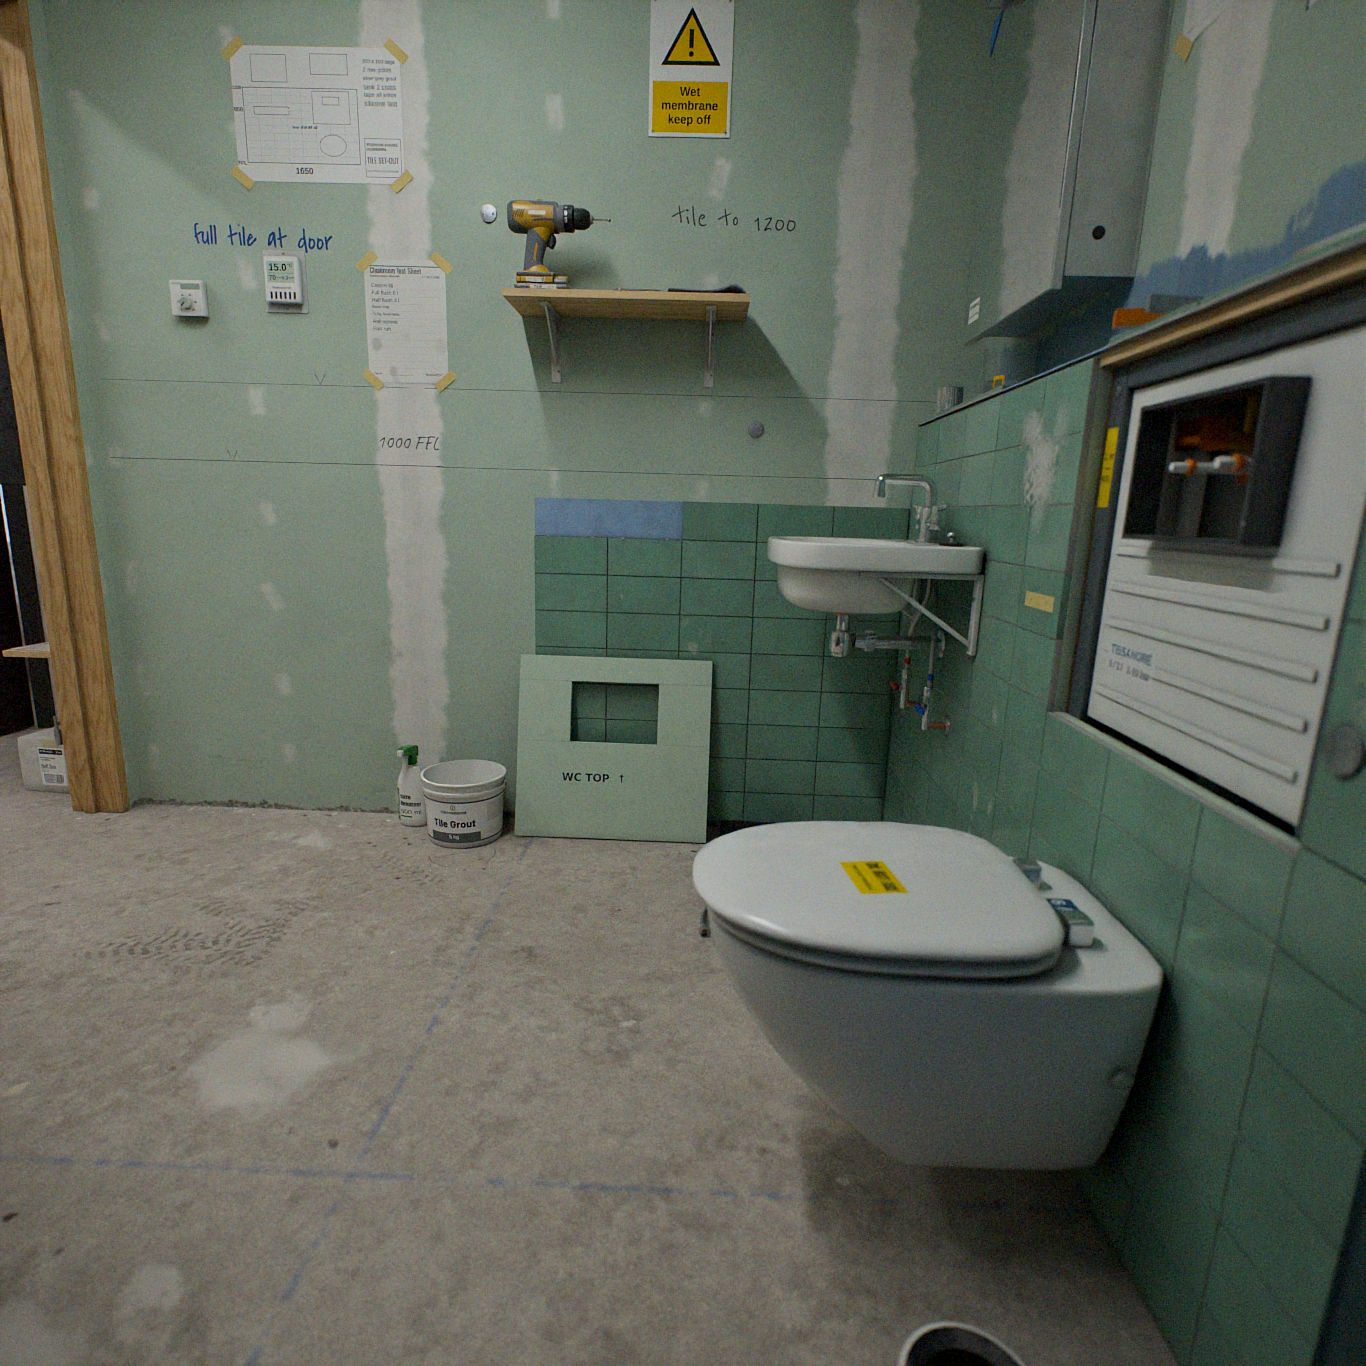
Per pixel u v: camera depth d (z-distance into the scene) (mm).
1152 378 1041
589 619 2220
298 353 2101
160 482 2184
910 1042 892
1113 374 1144
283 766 2351
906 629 2127
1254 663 839
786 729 2271
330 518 2191
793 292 2034
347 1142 1149
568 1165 1121
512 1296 933
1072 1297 952
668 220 2007
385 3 1923
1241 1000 788
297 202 2023
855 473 2125
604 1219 1037
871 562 1535
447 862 2060
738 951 942
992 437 1534
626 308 1951
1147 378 1053
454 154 1989
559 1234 1014
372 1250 985
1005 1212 1067
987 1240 1024
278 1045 1349
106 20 1949
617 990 1533
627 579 2193
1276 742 808
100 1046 1334
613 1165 1123
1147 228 1381
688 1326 904
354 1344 874
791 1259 990
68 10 1946
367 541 2202
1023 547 1366
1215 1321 810
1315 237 994
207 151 2004
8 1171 1083
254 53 1953
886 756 2279
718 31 1912
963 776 1631
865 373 2071
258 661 2285
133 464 2176
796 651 2222
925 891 965
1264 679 829
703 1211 1054
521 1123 1195
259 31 1944
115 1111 1194
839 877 995
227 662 2288
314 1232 1006
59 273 2021
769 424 2105
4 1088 1234
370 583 2227
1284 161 1053
